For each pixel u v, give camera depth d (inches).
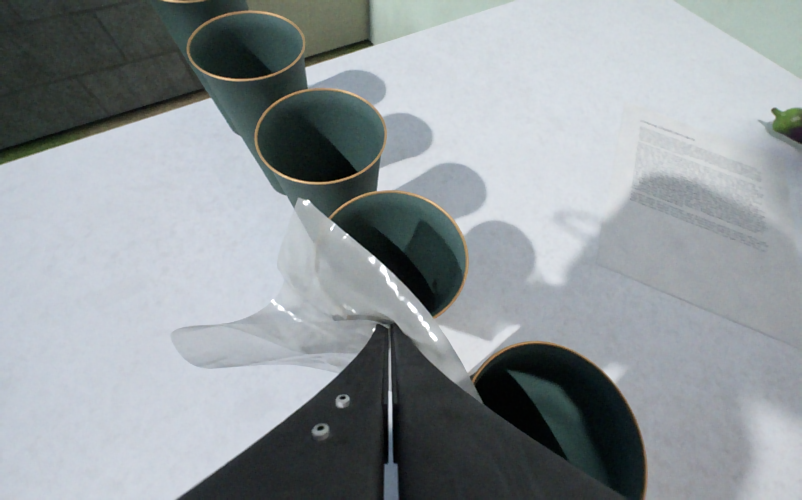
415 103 15.88
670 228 13.83
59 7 44.27
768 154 16.58
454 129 15.33
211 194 12.52
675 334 11.70
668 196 14.65
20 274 10.53
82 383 9.33
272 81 8.03
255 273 11.27
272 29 9.18
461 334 10.98
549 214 13.60
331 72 16.33
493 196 13.75
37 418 8.86
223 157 13.36
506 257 12.48
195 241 11.60
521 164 14.72
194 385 9.57
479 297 11.64
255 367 9.94
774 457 10.16
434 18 54.35
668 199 14.57
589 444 5.86
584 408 5.97
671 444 10.05
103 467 8.53
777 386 11.19
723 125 17.34
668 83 18.59
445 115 15.70
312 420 2.54
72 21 45.99
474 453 2.17
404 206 6.88
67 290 10.44
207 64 8.73
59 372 9.40
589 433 5.89
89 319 10.11
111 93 55.14
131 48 52.01
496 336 11.06
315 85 15.80
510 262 12.40
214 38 8.79
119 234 11.45
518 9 20.68
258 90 8.09
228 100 8.44
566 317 11.61
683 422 10.38
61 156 12.66
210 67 8.87
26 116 51.19
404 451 2.24
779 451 10.25
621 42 20.07
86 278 10.66
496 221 13.19
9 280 10.41
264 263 11.47
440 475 1.98
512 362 6.43
